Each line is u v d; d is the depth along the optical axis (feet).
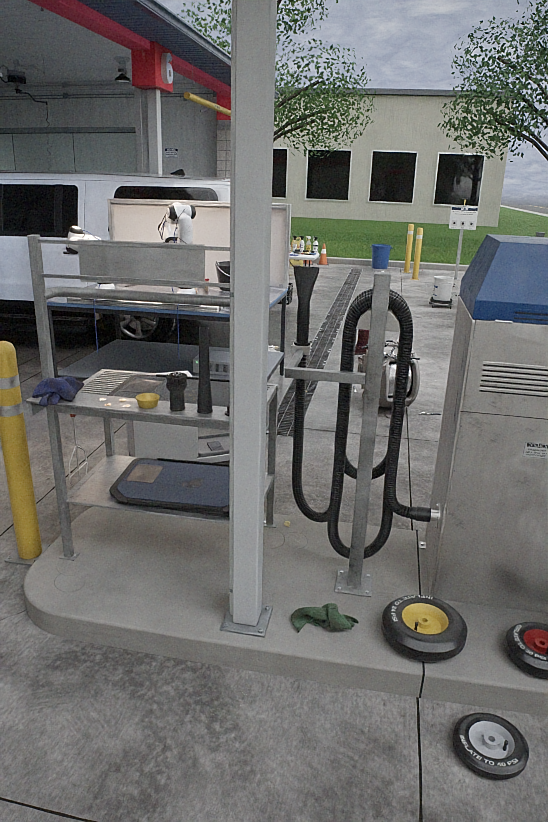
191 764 6.328
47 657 7.693
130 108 42.387
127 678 7.422
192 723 6.827
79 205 19.627
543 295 6.792
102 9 20.177
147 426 11.701
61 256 20.049
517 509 7.728
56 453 8.439
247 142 5.699
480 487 7.718
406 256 41.890
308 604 8.267
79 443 13.919
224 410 7.563
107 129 27.587
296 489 9.542
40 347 7.889
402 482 12.574
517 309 6.855
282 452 13.811
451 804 5.958
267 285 6.343
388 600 8.388
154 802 5.904
